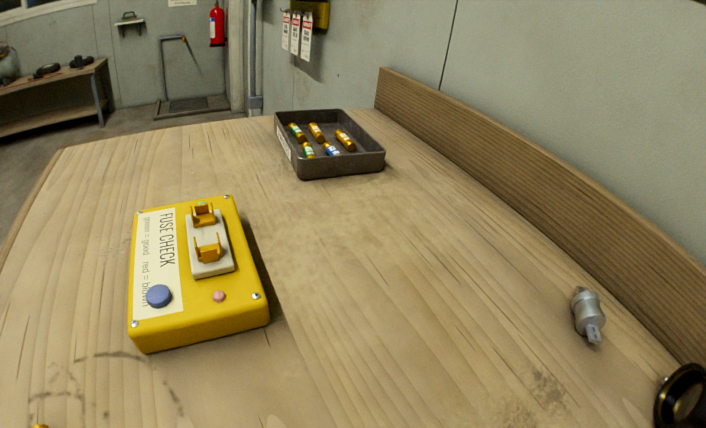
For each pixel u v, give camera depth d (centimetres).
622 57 22.7
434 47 47.8
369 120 58.2
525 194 36.2
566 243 31.7
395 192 38.6
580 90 28.3
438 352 21.4
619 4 21.0
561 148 32.2
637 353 20.4
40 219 26.7
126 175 35.7
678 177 20.0
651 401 16.2
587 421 16.0
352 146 45.1
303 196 35.9
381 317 23.7
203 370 18.3
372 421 16.9
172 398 16.2
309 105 103.9
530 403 17.8
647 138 22.4
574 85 28.8
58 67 216.2
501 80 38.0
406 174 42.6
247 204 33.6
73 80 247.1
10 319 16.7
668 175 21.0
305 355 20.4
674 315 19.7
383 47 60.5
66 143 220.1
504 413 17.3
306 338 21.5
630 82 22.7
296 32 91.8
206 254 20.8
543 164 33.1
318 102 96.4
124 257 25.0
